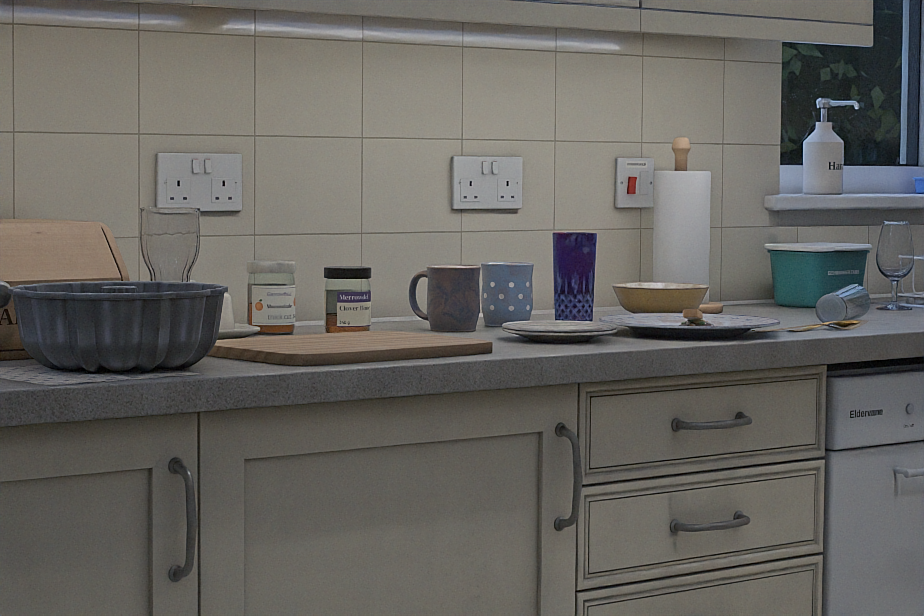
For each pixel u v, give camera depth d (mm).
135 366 2539
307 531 2661
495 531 2850
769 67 3934
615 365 2904
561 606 2920
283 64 3274
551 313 3630
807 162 4077
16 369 2565
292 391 2578
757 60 3914
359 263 3384
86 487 2465
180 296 2512
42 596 2437
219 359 2735
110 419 2470
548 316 3558
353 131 3362
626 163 3713
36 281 2712
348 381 2629
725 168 3878
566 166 3641
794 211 4009
